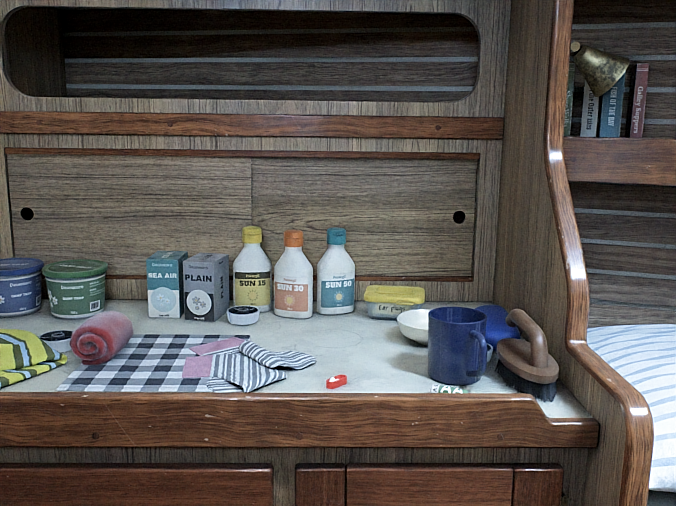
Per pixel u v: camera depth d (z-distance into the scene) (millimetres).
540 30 1059
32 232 1295
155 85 1625
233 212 1296
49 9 1569
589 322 1408
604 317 1400
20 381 927
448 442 818
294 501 863
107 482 833
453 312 985
